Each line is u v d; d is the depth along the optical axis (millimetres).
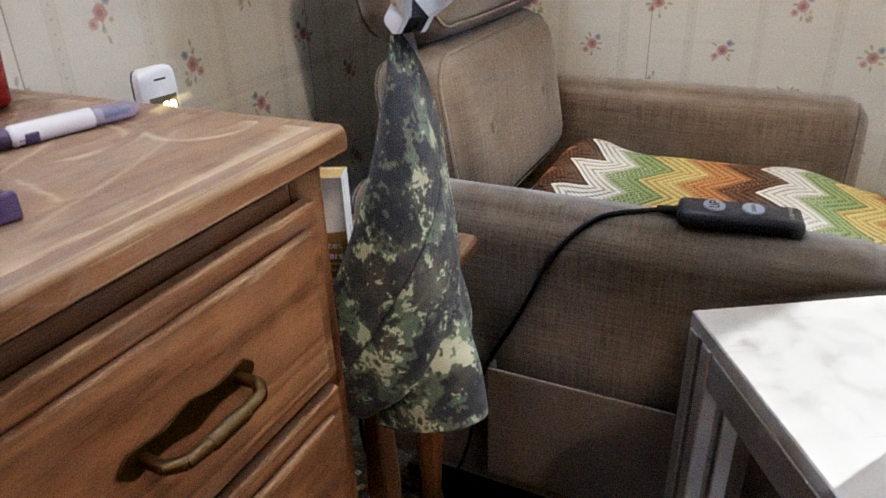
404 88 523
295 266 463
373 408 606
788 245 715
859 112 1197
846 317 570
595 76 1394
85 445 329
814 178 1148
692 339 592
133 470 358
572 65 1516
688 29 1383
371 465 753
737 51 1361
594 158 1210
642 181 1136
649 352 803
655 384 817
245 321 424
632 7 1412
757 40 1338
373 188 538
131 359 347
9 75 734
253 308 429
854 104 1202
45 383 311
